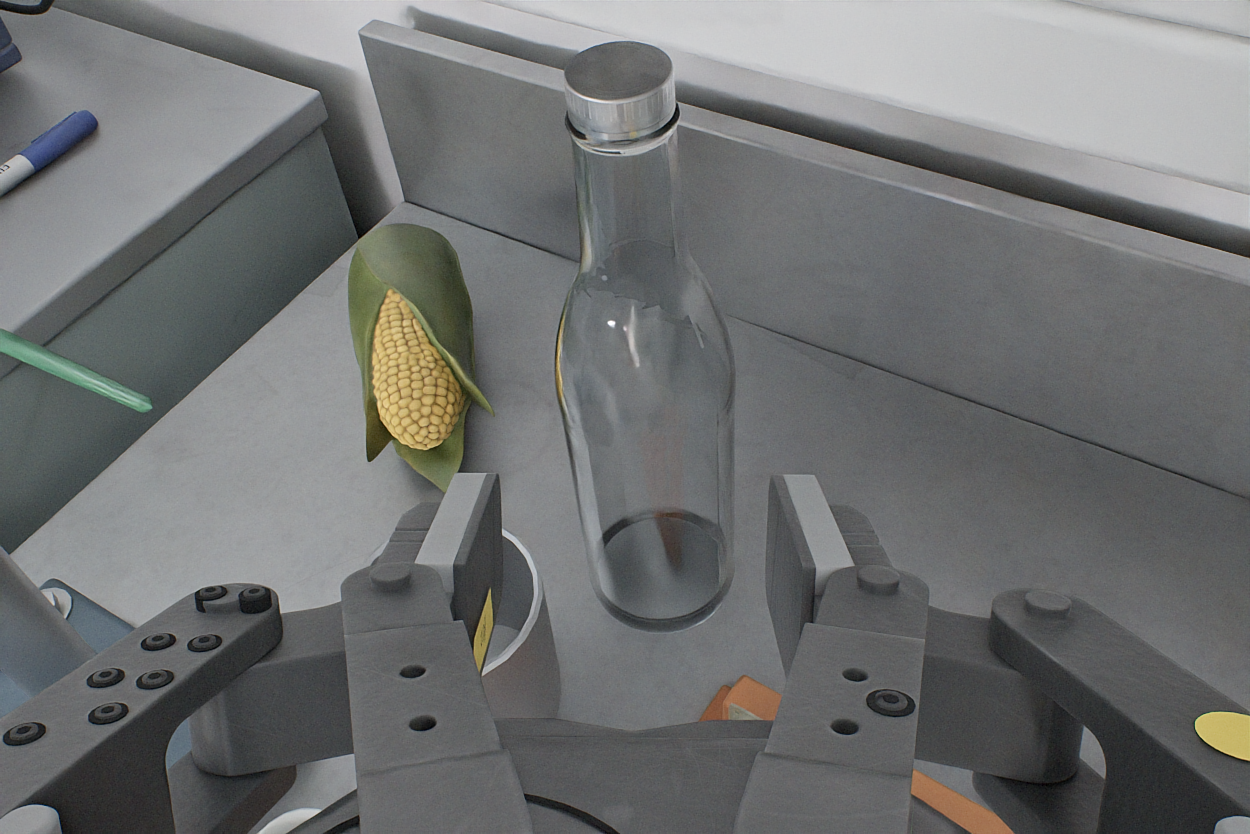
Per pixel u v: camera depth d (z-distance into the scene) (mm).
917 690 101
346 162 727
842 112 491
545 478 510
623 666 444
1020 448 500
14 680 385
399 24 607
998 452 500
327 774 423
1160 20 127
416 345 497
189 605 128
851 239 493
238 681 124
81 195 584
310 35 656
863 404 525
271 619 126
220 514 511
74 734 103
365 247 542
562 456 518
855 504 487
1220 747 100
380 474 519
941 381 524
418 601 129
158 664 115
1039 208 441
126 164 599
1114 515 473
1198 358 439
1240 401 442
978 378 510
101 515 516
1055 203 466
